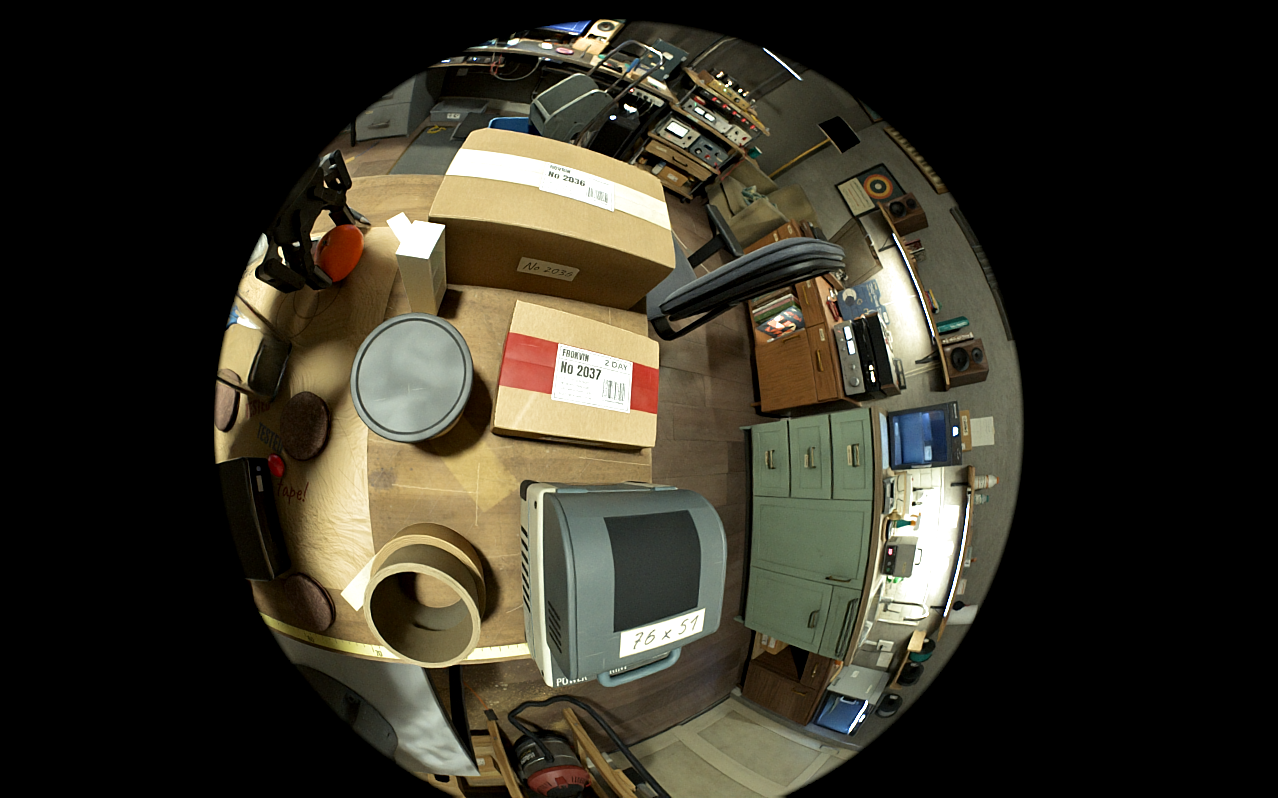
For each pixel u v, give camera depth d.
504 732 0.813
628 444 0.271
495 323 0.277
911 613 0.854
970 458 0.729
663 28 0.455
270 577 0.090
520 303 0.234
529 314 0.237
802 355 1.409
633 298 0.326
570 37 0.552
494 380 0.272
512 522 0.265
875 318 1.037
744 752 0.888
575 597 0.139
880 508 0.890
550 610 0.165
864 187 1.083
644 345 0.292
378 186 0.200
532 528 0.209
